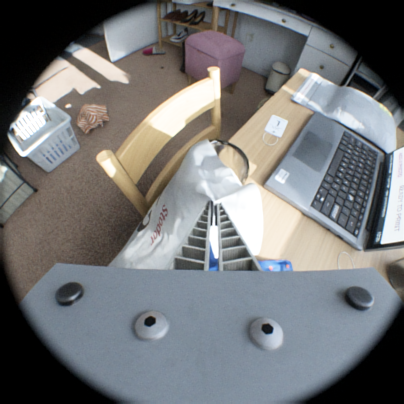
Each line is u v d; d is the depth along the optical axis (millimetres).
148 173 1228
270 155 402
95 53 1921
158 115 385
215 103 518
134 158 363
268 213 340
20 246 937
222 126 1485
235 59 1348
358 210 342
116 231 1041
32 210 1040
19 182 965
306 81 564
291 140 430
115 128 1382
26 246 943
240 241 103
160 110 388
